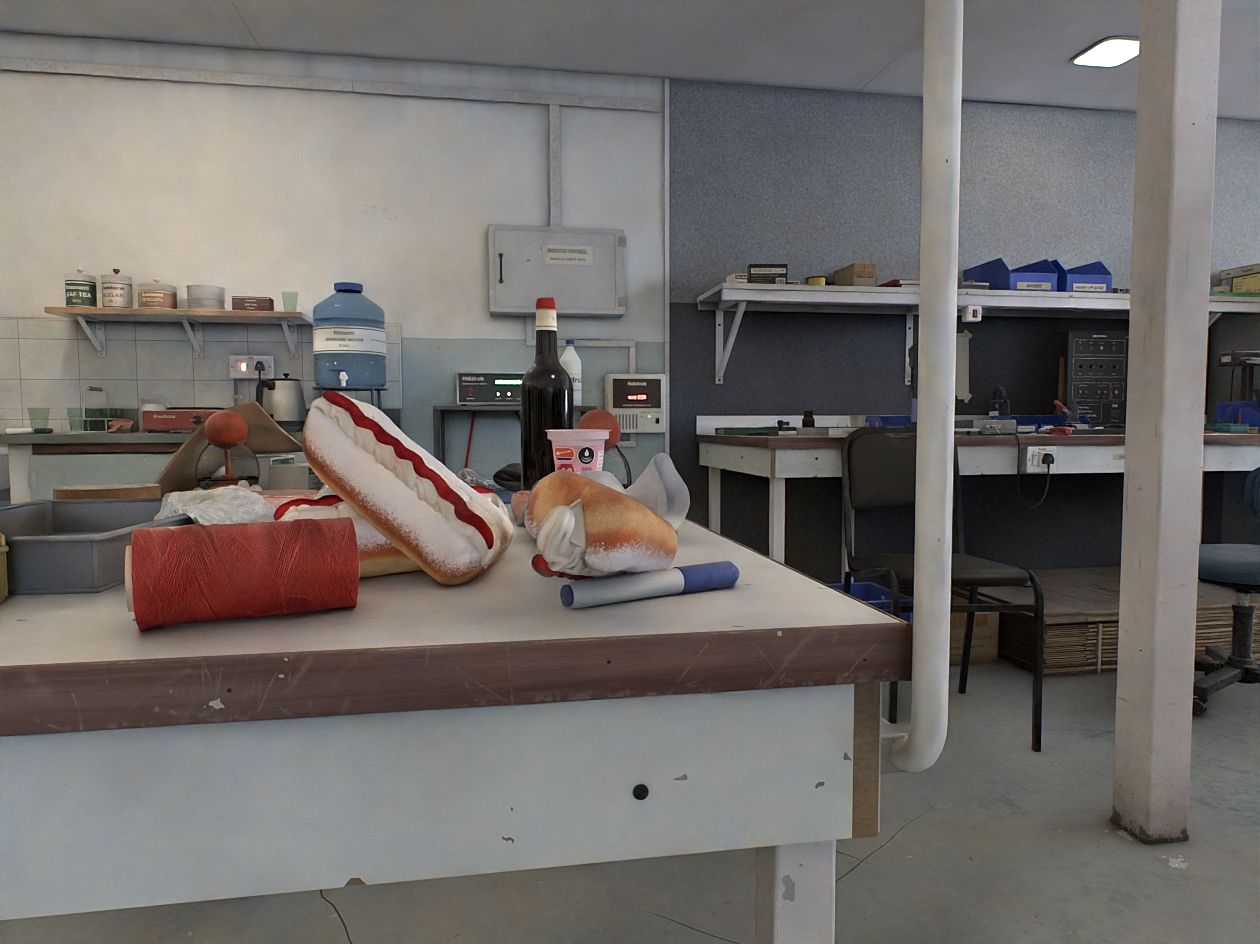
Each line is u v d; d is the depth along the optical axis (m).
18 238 2.982
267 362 3.113
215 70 3.060
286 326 3.026
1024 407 3.726
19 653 0.406
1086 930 1.390
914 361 3.056
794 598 0.528
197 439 1.241
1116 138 3.722
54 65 2.953
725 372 3.473
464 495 0.582
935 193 0.425
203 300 2.940
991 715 2.414
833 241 3.520
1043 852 1.643
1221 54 3.151
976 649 2.923
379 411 0.633
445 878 1.556
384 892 1.510
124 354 3.061
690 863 1.607
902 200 3.563
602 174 3.332
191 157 3.065
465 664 0.418
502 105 3.247
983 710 2.456
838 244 3.524
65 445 2.571
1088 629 2.832
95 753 0.401
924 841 1.688
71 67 2.963
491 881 1.546
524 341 3.319
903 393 3.619
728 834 0.461
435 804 0.432
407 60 3.175
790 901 0.490
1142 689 1.678
